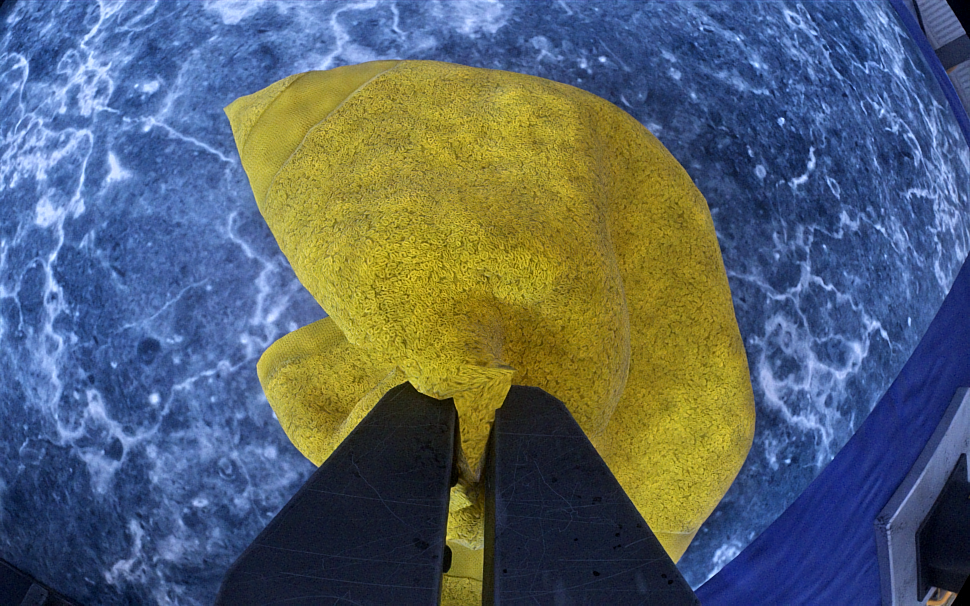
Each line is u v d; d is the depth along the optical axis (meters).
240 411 0.162
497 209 0.115
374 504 0.079
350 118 0.136
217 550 0.154
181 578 0.149
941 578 0.189
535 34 0.196
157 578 0.147
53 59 0.155
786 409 0.201
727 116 0.211
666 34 0.210
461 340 0.105
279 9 0.178
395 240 0.109
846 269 0.218
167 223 0.163
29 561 0.132
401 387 0.108
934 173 0.255
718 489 0.158
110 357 0.154
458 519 0.116
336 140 0.133
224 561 0.154
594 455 0.094
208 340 0.162
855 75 0.243
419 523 0.077
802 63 0.230
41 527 0.137
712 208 0.203
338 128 0.134
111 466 0.149
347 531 0.074
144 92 0.164
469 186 0.121
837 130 0.229
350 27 0.182
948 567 0.179
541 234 0.112
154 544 0.149
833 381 0.209
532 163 0.127
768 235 0.208
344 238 0.112
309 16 0.180
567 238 0.115
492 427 0.109
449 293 0.108
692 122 0.206
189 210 0.165
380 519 0.077
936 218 0.248
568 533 0.076
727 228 0.203
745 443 0.158
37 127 0.152
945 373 0.237
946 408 0.235
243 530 0.157
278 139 0.135
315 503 0.078
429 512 0.079
